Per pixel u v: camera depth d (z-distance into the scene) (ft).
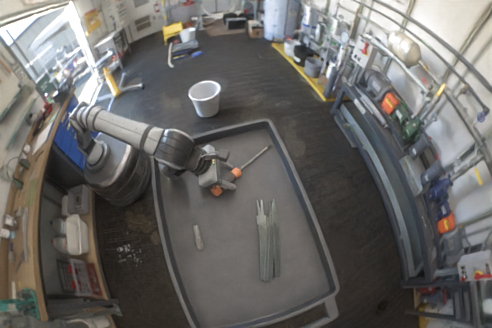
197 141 2.182
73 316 1.150
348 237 4.169
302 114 6.011
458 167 2.267
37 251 1.029
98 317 2.028
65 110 2.721
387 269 3.559
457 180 2.342
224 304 1.436
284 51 7.979
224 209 1.900
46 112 2.306
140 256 3.834
